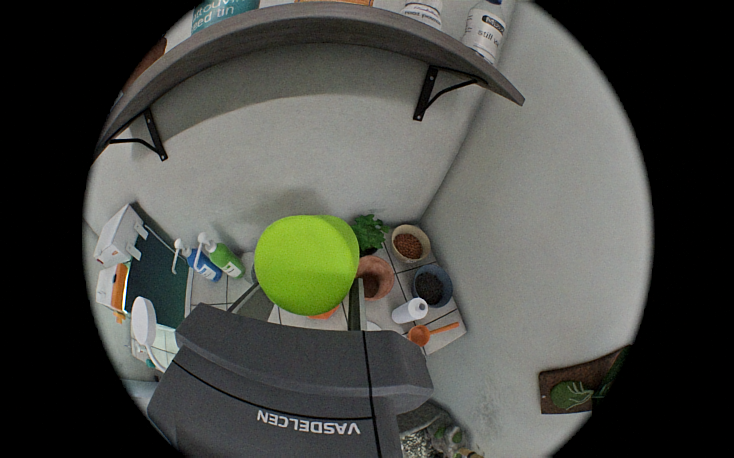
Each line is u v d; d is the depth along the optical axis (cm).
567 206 15.1
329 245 8.3
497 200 33.0
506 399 22.0
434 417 46.4
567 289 15.1
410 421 49.5
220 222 36.0
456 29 10.5
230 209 34.4
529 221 25.0
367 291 49.3
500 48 11.4
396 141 35.0
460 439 26.5
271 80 15.9
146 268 15.0
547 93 9.6
